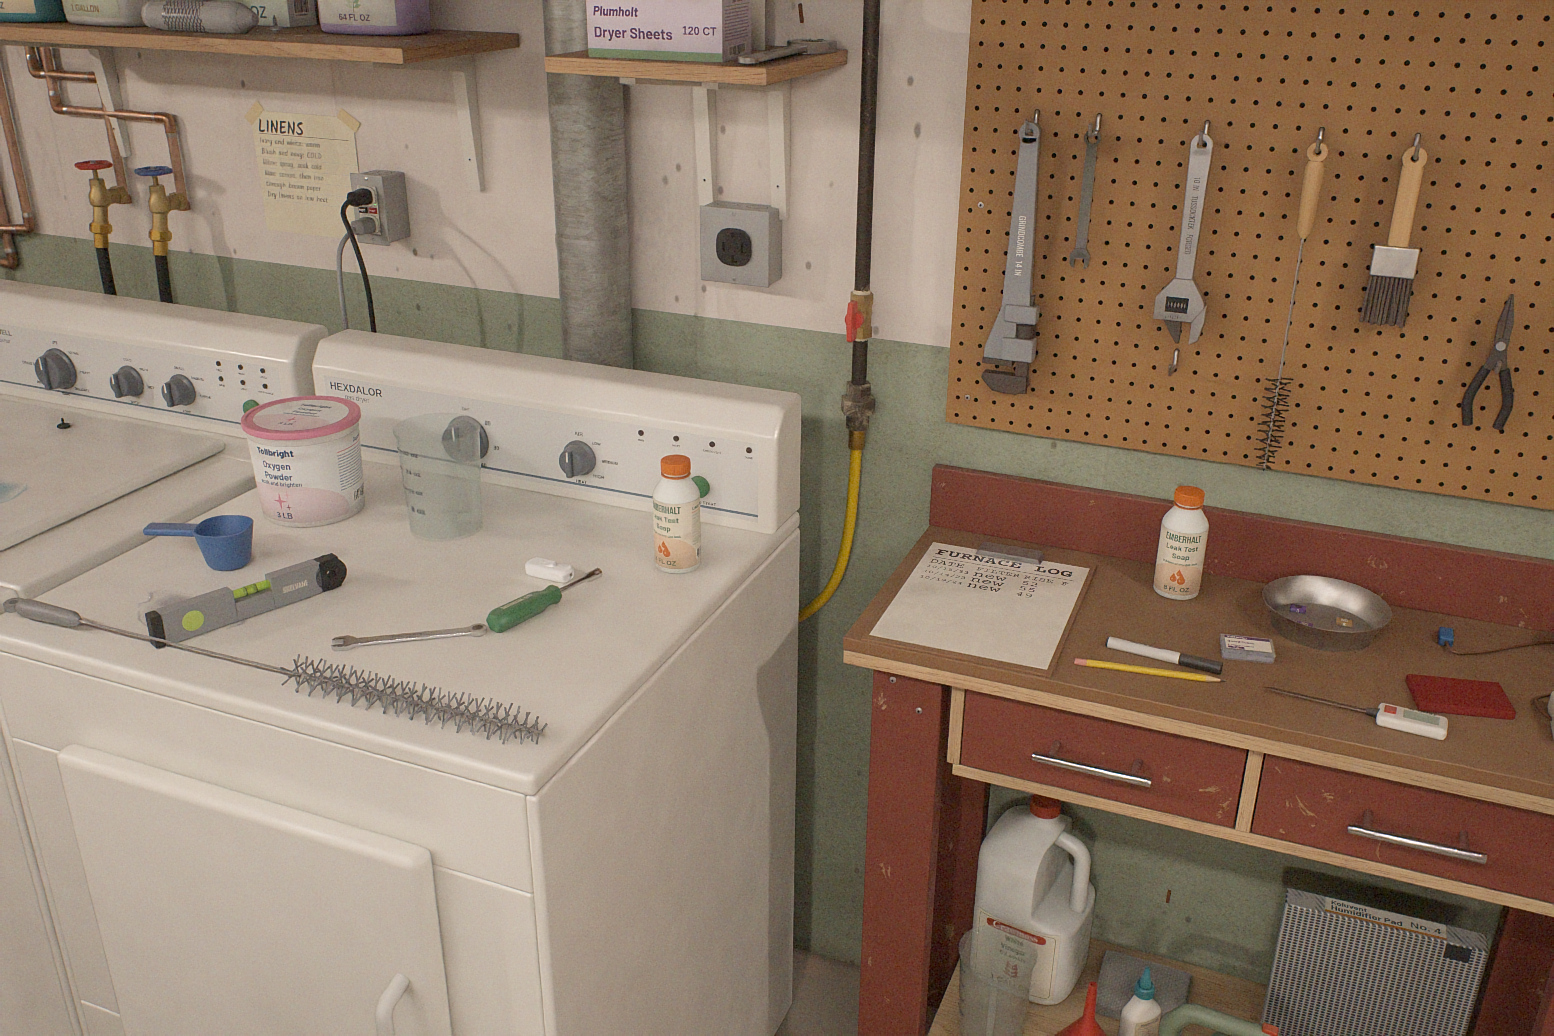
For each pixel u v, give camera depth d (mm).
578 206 1868
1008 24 1642
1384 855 1510
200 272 2321
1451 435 1625
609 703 1402
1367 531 1721
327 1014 1490
